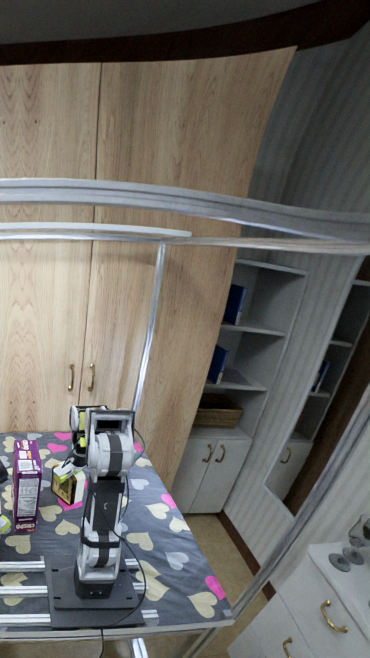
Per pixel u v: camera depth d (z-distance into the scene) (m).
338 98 0.950
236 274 1.463
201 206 0.239
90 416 0.585
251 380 1.587
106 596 0.714
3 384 1.354
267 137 1.074
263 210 0.234
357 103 0.902
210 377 1.553
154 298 1.032
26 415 1.441
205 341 1.195
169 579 0.791
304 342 1.251
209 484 1.879
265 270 1.380
